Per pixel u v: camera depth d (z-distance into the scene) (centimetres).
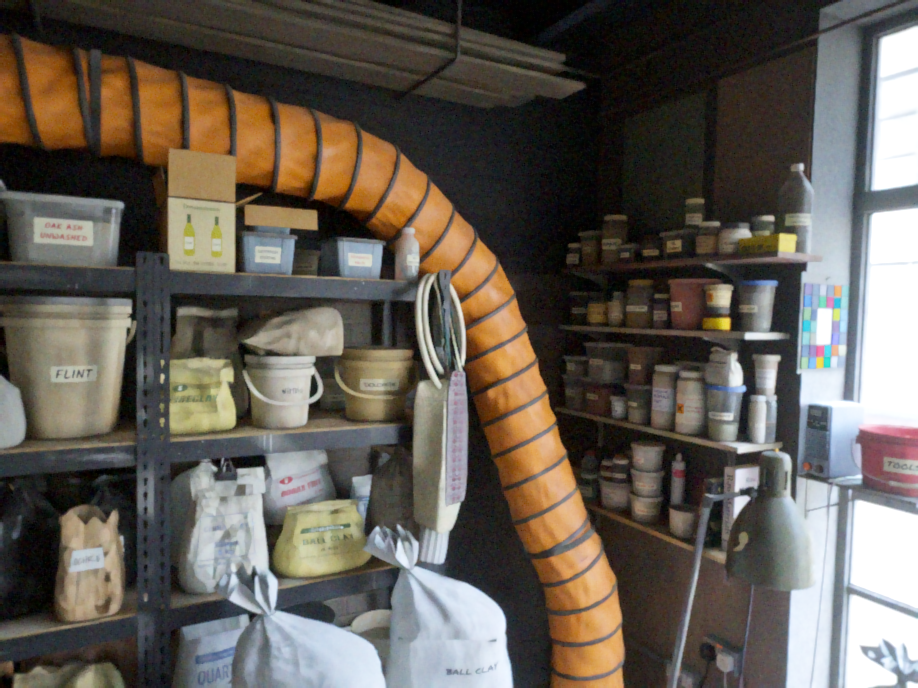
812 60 209.2
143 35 197.5
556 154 287.7
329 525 199.2
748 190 230.0
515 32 271.9
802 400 214.2
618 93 287.9
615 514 259.1
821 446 209.0
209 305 221.0
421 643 182.6
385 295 198.9
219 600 179.9
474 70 220.1
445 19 258.0
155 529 170.6
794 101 214.7
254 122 189.4
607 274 294.2
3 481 167.7
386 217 215.8
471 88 240.4
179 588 185.8
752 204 228.6
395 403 207.8
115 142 177.8
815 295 213.7
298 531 195.0
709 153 245.3
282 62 216.7
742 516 173.8
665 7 263.8
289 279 184.4
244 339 184.8
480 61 214.4
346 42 199.4
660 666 268.2
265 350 189.0
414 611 184.9
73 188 200.1
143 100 175.1
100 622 165.9
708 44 245.4
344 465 247.6
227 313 207.9
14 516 167.5
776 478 171.8
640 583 277.9
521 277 282.3
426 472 199.8
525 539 240.4
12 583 165.1
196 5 177.1
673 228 260.8
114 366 177.6
